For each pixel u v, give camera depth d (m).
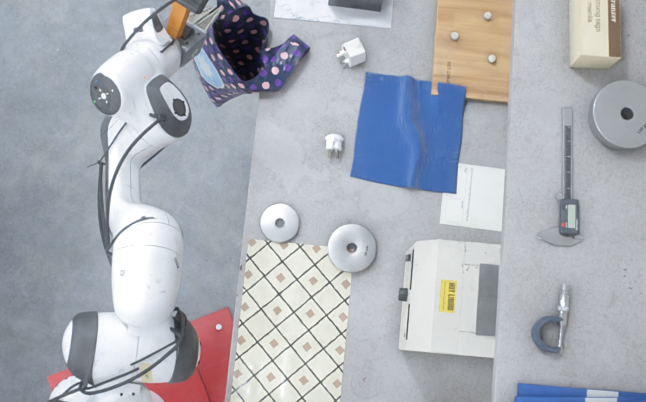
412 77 1.815
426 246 1.535
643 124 1.317
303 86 1.819
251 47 1.901
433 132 1.801
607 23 1.315
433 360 1.710
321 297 1.731
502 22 1.835
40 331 2.592
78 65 2.762
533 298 1.289
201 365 2.568
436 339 1.472
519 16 1.379
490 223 1.766
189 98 2.745
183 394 1.848
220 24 1.764
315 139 1.797
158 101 1.334
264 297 1.729
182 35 1.458
